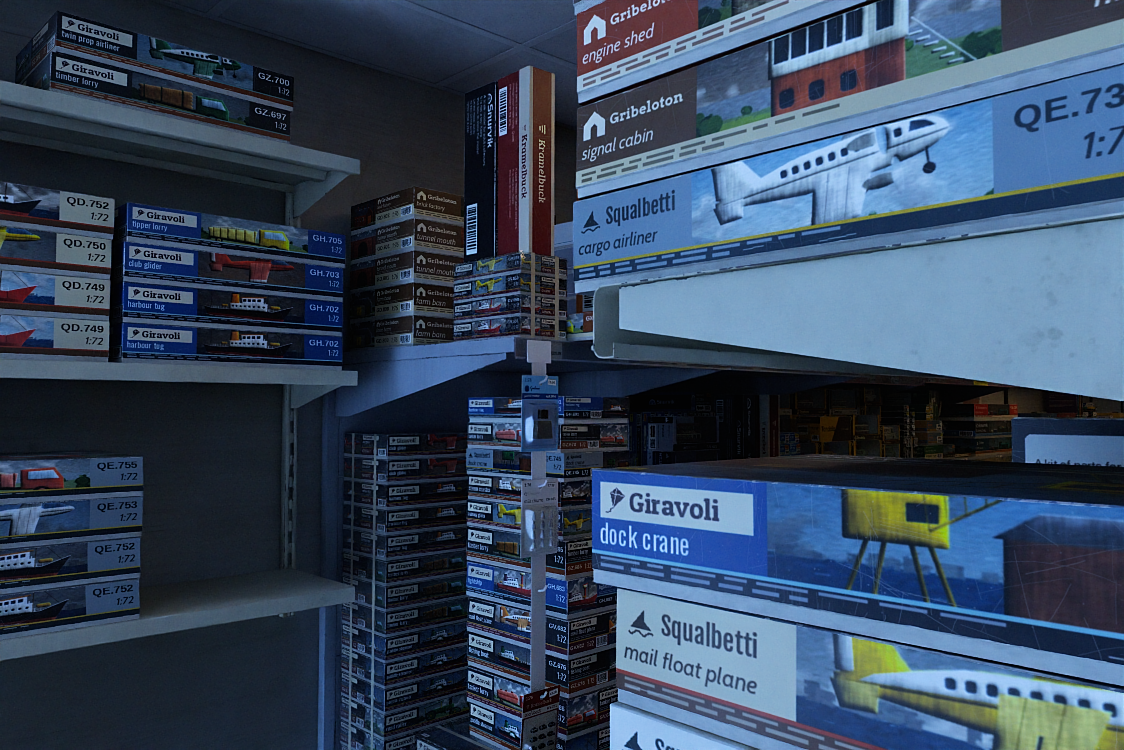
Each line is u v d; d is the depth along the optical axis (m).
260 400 1.985
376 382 1.949
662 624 0.504
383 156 2.227
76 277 1.460
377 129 2.217
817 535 0.430
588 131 0.508
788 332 0.398
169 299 1.563
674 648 0.497
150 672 1.806
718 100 0.441
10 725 1.634
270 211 2.015
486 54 2.131
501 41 2.048
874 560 0.409
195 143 1.711
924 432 3.452
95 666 1.736
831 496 0.426
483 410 1.856
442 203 1.954
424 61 2.174
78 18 1.470
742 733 0.463
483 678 1.820
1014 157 0.335
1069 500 0.359
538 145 1.676
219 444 1.918
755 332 0.411
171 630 1.537
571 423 1.698
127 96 1.523
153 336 1.541
